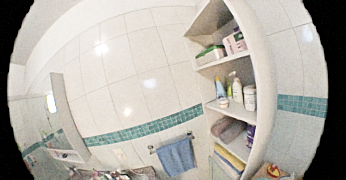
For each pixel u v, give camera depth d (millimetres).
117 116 505
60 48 358
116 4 455
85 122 454
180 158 501
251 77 386
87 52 440
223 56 368
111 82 491
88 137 458
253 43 170
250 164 220
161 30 534
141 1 496
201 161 647
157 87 547
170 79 560
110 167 492
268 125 221
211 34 574
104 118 487
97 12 426
